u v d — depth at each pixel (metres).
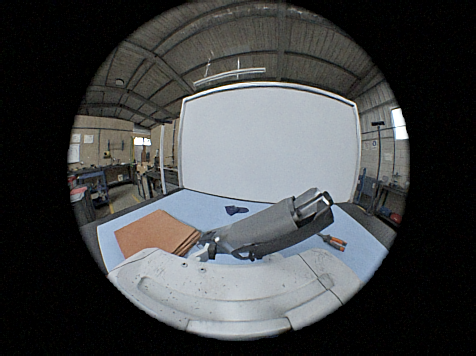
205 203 0.642
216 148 0.765
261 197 0.719
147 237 0.192
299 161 0.615
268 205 0.651
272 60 1.581
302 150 0.599
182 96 3.254
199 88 2.969
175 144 1.873
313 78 1.706
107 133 1.168
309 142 0.576
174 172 1.349
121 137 1.853
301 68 1.535
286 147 0.629
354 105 0.343
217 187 0.806
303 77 1.852
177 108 4.229
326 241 0.226
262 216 0.091
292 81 2.100
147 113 3.898
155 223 0.280
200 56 1.461
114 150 1.620
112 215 0.195
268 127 0.643
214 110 0.730
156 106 3.239
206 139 0.779
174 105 3.860
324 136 0.532
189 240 0.263
